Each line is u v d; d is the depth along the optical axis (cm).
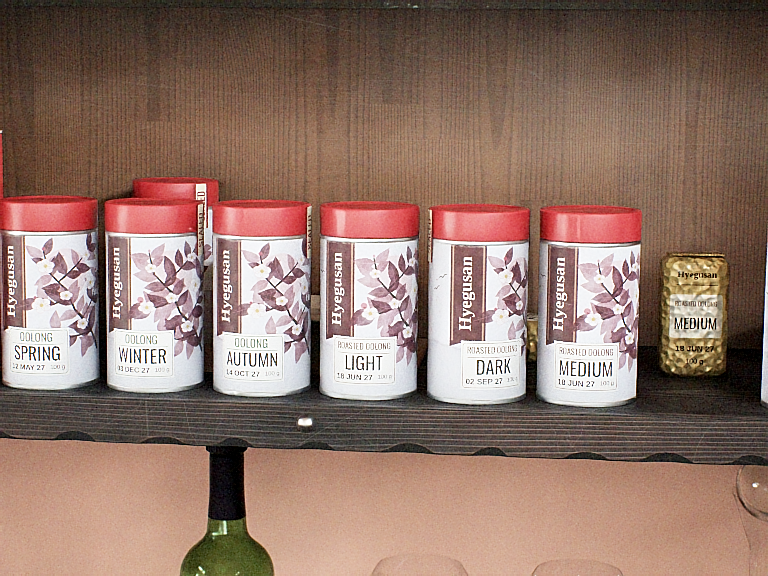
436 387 118.3
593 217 114.5
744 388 123.9
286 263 118.2
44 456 152.9
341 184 144.2
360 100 143.0
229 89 144.2
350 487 149.8
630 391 117.8
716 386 124.6
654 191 141.1
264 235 117.3
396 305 117.7
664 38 139.3
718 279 126.9
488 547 149.0
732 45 138.7
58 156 146.8
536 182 142.2
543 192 142.2
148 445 151.5
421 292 144.6
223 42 143.8
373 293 117.0
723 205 140.6
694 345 127.6
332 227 117.5
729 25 138.5
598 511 147.4
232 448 124.3
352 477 149.6
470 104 141.9
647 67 139.8
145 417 117.8
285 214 117.7
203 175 145.5
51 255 119.4
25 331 120.2
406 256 117.8
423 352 136.3
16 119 146.9
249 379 118.7
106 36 144.9
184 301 120.1
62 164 146.9
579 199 141.9
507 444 114.9
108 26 144.8
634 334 117.6
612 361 116.2
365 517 150.0
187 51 144.2
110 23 144.7
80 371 121.7
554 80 140.8
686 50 139.2
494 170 142.5
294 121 143.9
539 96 141.2
